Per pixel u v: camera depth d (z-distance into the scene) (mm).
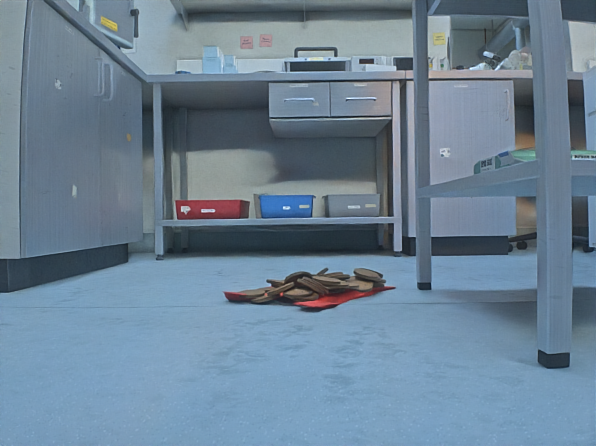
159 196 2723
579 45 3380
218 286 1648
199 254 3132
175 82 2709
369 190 3380
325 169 3382
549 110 712
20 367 745
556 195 712
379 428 528
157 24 3390
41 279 1753
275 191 3382
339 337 930
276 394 635
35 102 1575
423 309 1197
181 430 529
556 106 712
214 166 3384
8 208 1519
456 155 2707
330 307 1226
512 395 612
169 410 585
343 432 520
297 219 2719
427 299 1338
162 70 3388
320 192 3381
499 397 607
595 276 1737
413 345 866
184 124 3310
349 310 1194
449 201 2706
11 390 636
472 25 8013
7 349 849
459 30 8187
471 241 2775
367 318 1099
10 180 1519
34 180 1573
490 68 4332
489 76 2689
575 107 3378
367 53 3384
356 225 3379
